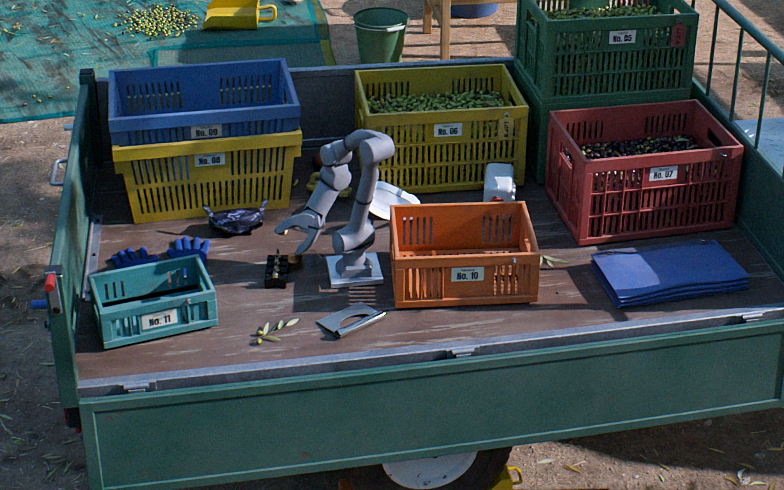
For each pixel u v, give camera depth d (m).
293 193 3.931
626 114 4.014
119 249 3.550
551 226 3.849
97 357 3.075
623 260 3.589
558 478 3.676
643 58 4.034
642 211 3.760
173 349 3.132
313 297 3.399
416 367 3.171
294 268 3.525
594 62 3.973
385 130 3.928
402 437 3.233
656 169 3.721
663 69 4.055
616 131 4.028
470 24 7.137
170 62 6.359
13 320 4.202
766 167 3.691
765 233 3.730
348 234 3.433
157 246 3.581
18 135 5.488
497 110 3.925
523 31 4.168
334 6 7.272
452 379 3.217
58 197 5.005
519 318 3.375
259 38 6.721
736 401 3.519
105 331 3.073
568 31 3.891
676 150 4.005
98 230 3.634
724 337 3.423
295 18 7.036
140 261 3.472
